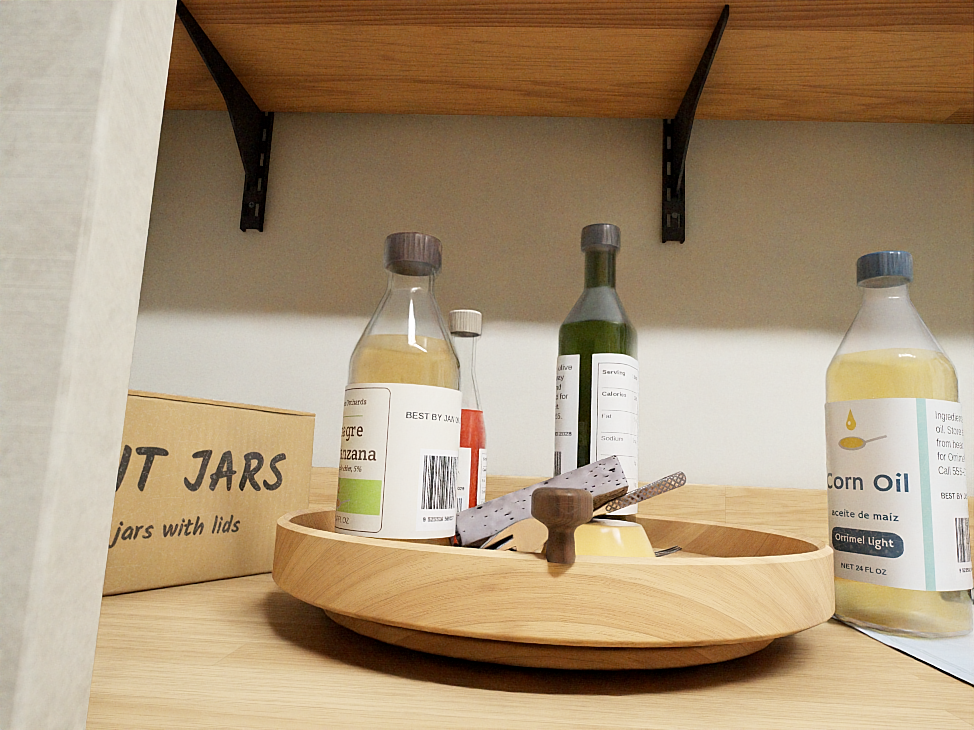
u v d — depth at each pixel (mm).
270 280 797
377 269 794
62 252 135
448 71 714
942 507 414
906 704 288
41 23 144
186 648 323
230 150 825
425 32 651
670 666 306
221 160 824
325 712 249
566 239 789
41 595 127
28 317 134
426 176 809
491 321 778
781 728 253
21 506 128
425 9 618
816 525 710
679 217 787
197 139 830
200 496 486
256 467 531
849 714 272
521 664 300
